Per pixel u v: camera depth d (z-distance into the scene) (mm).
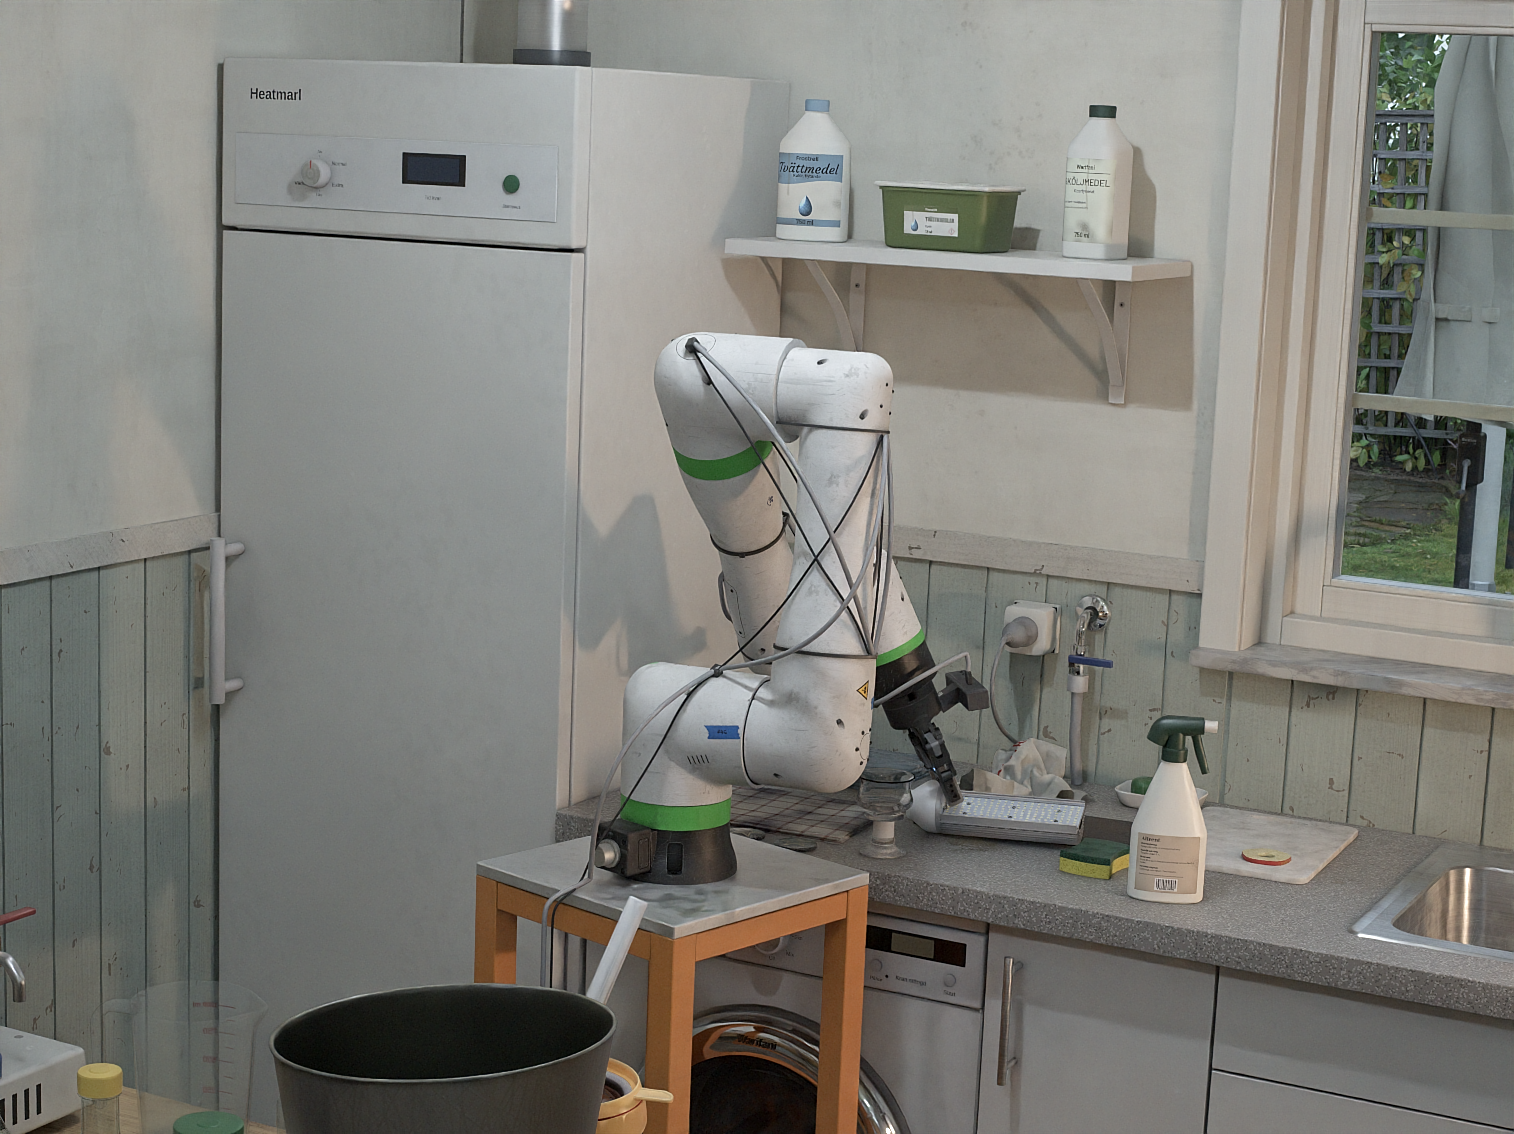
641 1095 2209
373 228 3624
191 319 3743
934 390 3931
